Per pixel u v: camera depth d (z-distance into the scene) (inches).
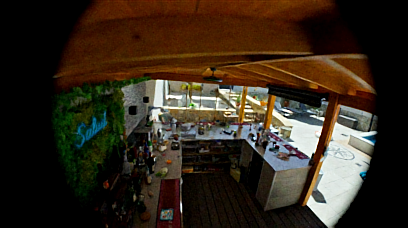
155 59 51.88
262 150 114.07
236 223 88.35
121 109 70.73
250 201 107.47
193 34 23.82
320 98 88.98
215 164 141.93
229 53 26.66
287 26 26.93
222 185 122.91
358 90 79.13
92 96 47.07
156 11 20.07
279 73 99.23
